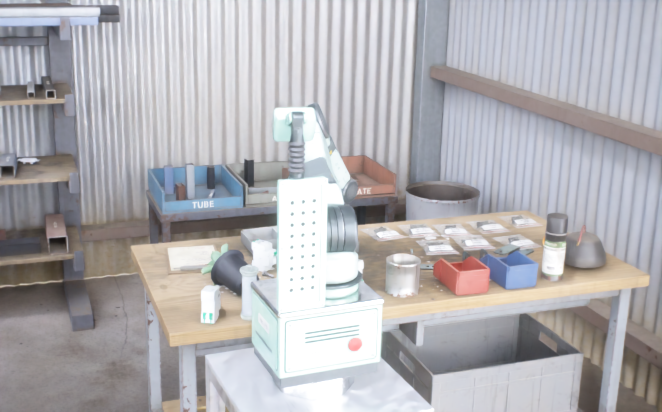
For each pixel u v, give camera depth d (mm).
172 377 3906
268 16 4932
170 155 4962
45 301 4671
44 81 4244
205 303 2400
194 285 2666
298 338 2020
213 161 5060
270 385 2166
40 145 4719
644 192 3711
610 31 3824
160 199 4449
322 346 2050
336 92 5172
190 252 2925
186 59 4849
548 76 4299
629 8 3712
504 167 4731
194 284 2673
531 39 4400
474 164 5025
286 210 1925
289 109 1924
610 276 2807
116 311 4567
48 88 4062
